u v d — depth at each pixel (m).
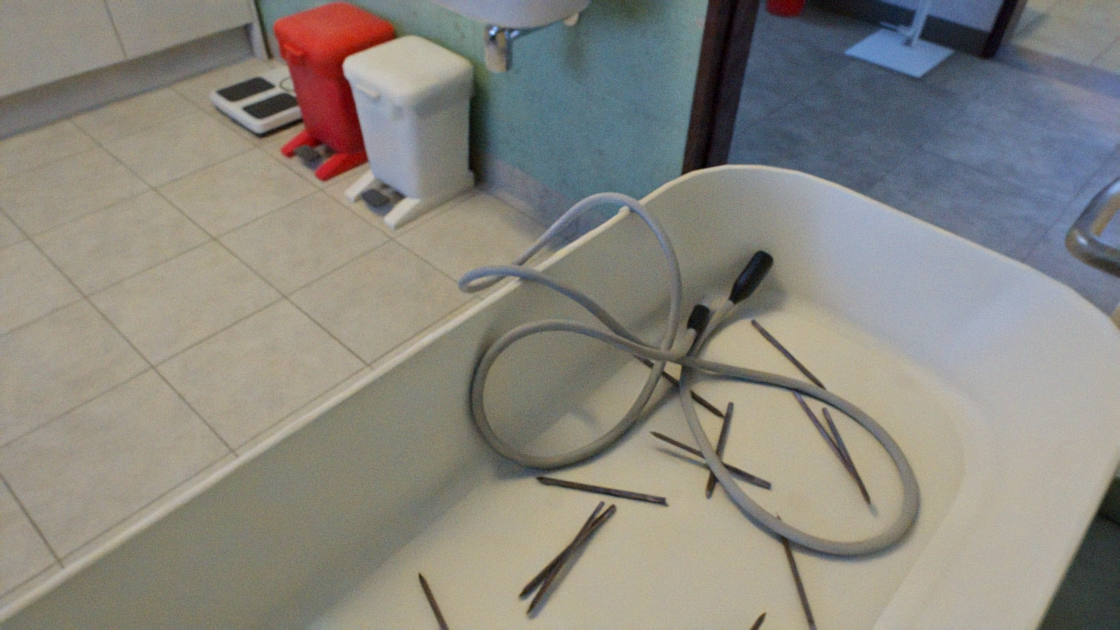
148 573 0.284
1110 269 0.490
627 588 0.340
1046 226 2.247
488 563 0.346
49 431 1.620
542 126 2.055
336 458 0.329
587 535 0.356
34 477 1.537
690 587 0.341
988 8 2.971
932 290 0.432
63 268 2.000
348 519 0.338
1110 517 0.451
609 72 1.803
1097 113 2.753
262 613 0.317
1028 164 2.493
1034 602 0.270
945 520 0.369
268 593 0.318
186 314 1.887
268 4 2.740
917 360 0.441
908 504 0.369
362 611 0.329
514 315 0.385
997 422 0.403
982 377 0.417
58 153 2.393
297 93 2.329
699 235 0.471
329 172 2.315
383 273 2.019
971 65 3.018
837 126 2.647
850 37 3.189
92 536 1.446
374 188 2.224
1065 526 0.297
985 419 0.408
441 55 2.061
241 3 2.717
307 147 2.374
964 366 0.425
